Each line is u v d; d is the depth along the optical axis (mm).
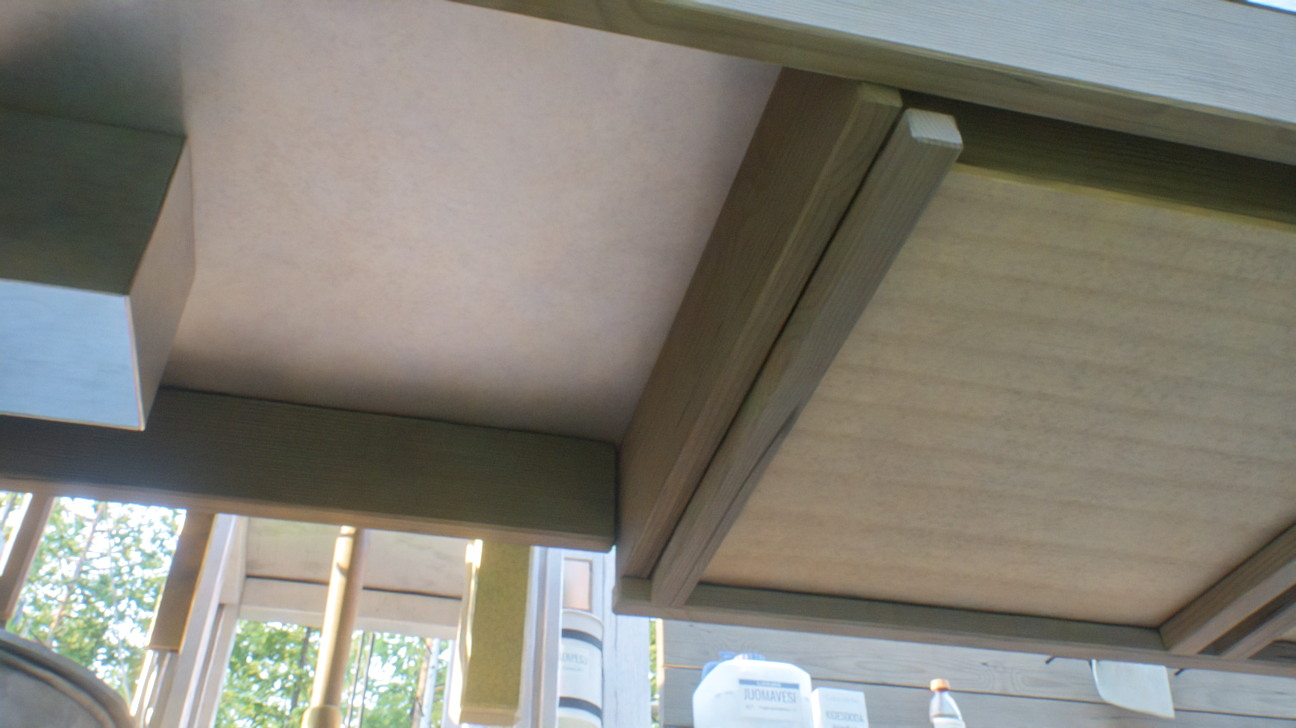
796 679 2336
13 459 900
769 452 784
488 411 1013
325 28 709
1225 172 697
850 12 586
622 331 934
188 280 847
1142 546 948
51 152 734
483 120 766
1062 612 1036
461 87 745
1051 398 789
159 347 784
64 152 737
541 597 1085
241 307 903
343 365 960
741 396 778
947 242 671
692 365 840
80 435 927
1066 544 943
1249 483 877
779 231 686
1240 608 976
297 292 891
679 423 850
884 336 735
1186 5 685
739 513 847
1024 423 811
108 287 676
